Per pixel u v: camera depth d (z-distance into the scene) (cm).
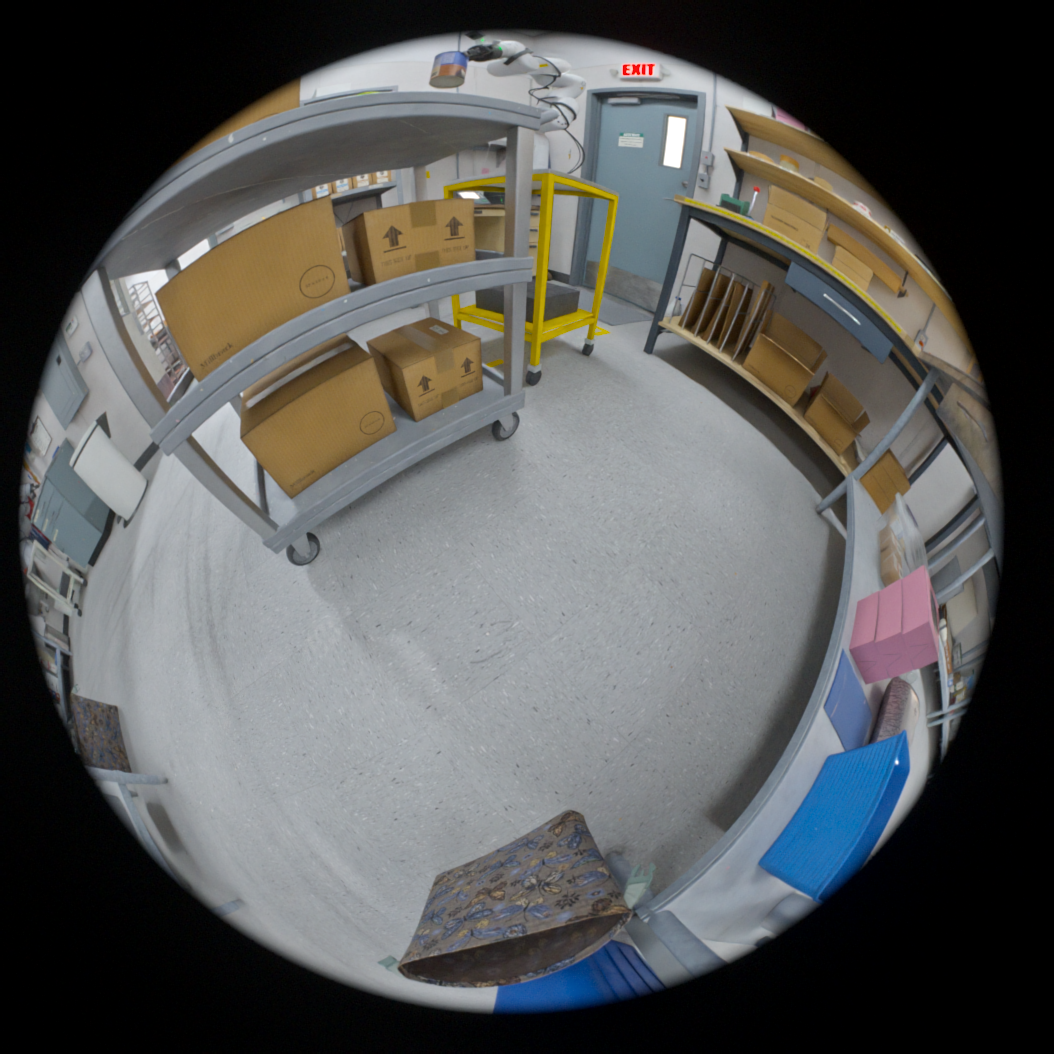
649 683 51.3
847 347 58.1
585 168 93.6
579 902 10.5
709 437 92.3
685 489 78.2
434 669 52.9
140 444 79.8
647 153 59.9
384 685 50.3
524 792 39.8
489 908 12.1
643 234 123.0
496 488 76.2
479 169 106.2
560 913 9.1
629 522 71.7
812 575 62.3
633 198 101.9
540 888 15.0
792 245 30.3
